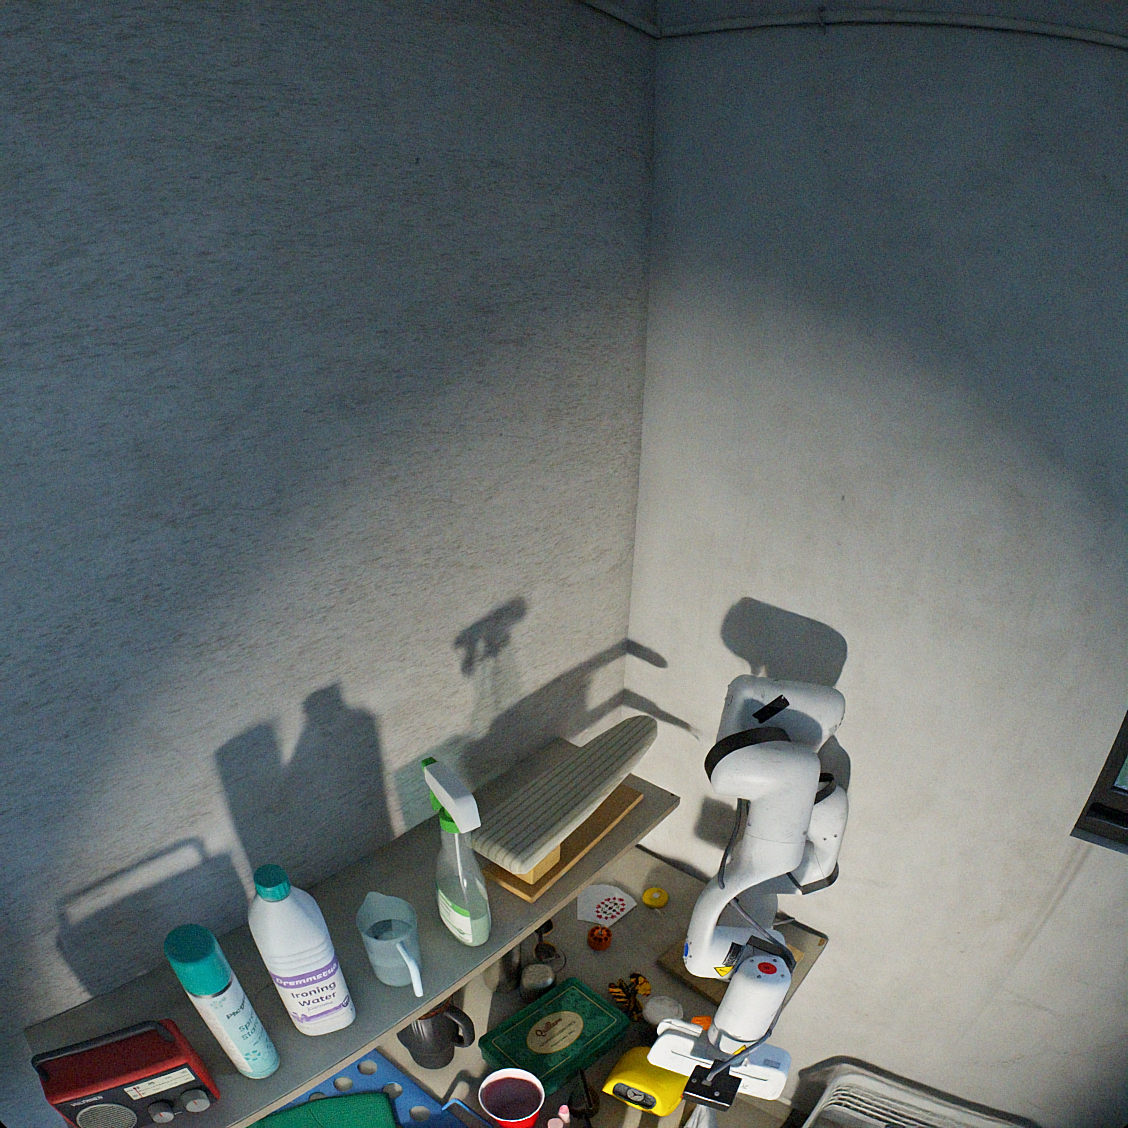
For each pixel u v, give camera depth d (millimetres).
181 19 436
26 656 514
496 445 945
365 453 784
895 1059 1142
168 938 502
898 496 938
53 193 420
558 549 1110
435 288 791
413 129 690
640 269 1083
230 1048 536
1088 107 568
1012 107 643
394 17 608
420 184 725
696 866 1388
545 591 1113
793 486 1047
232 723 725
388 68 633
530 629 1108
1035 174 661
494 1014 1040
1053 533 791
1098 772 794
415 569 891
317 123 599
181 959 483
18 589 498
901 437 912
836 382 955
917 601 956
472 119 746
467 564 963
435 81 685
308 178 617
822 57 791
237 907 774
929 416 875
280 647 757
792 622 1108
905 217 808
